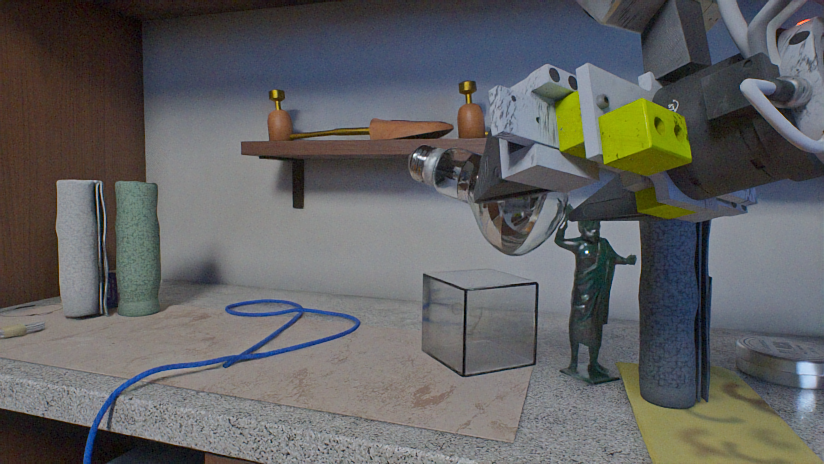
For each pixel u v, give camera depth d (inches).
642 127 7.48
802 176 7.98
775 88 6.60
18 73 25.77
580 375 17.27
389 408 14.58
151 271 24.12
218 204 31.97
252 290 30.38
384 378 16.82
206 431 14.34
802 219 22.54
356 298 28.69
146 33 32.72
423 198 27.83
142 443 30.28
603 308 17.38
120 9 30.49
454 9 26.57
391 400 15.12
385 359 18.63
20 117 25.94
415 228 28.10
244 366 17.72
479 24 26.24
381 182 28.52
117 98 31.29
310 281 30.36
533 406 15.02
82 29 28.94
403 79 27.69
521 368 17.93
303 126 29.76
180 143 32.53
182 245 33.06
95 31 29.71
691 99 8.55
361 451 12.88
